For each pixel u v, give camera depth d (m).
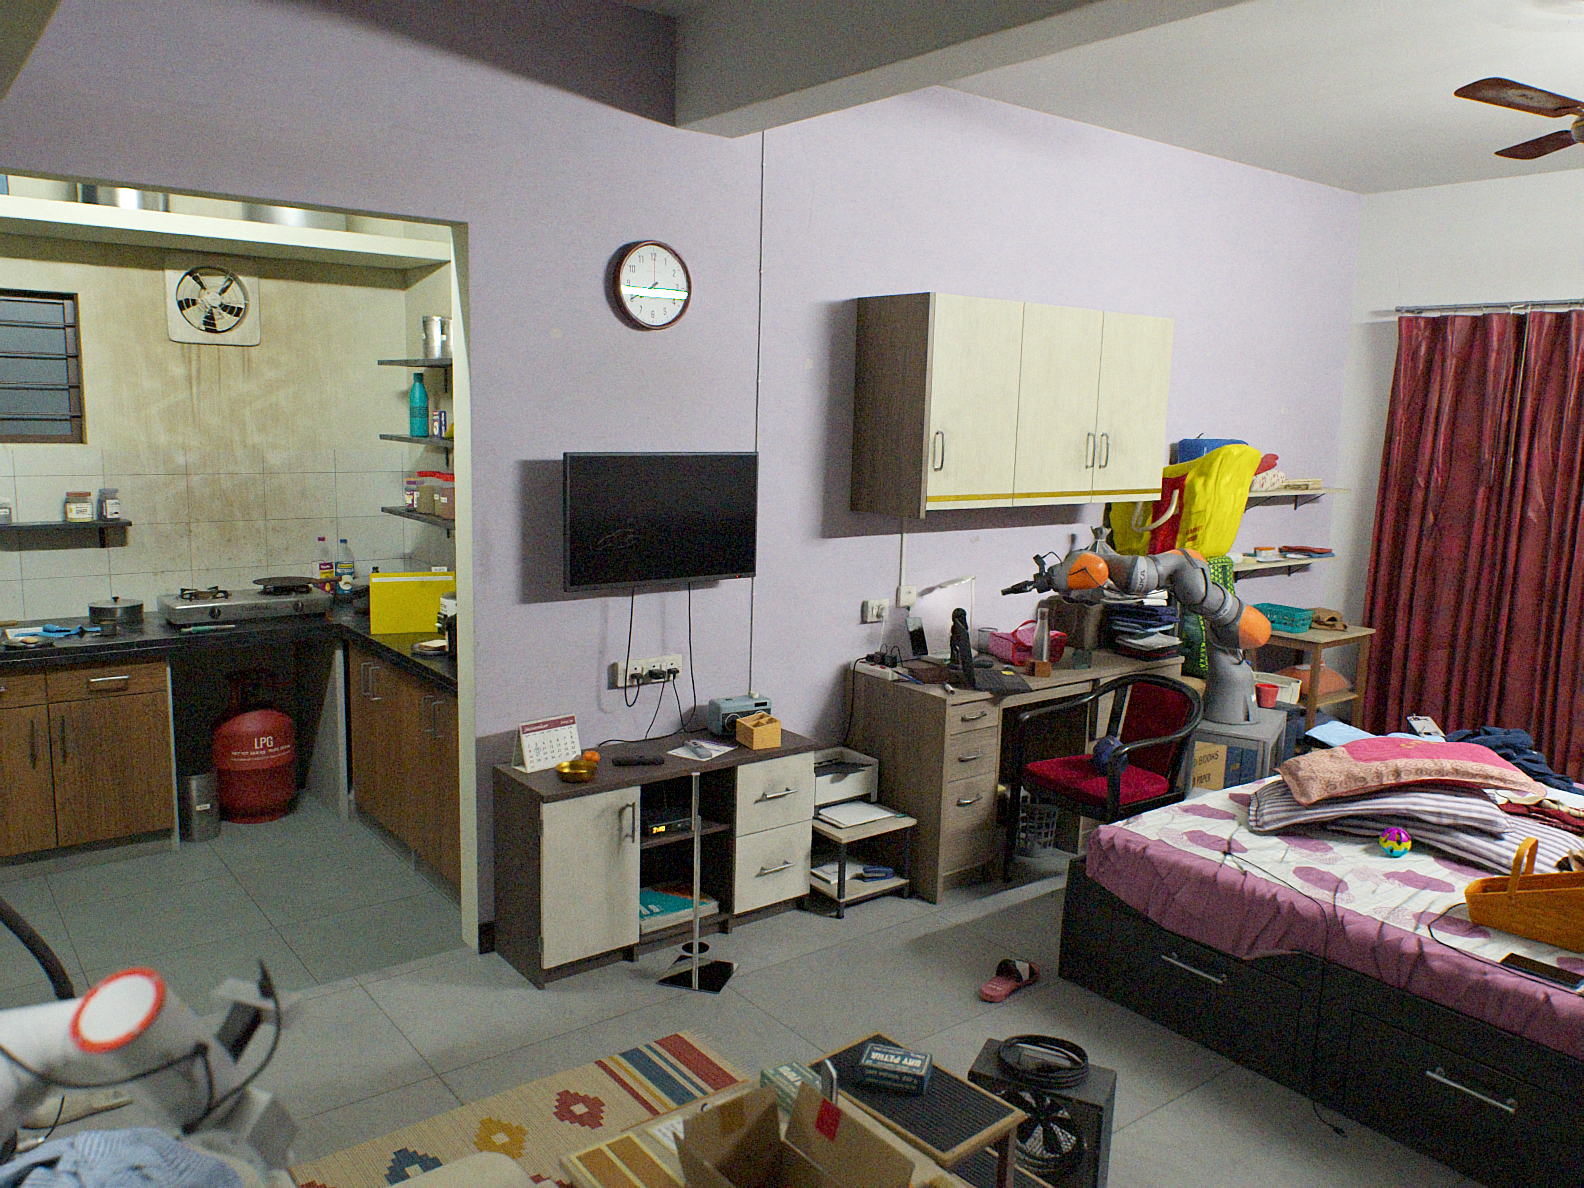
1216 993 3.346
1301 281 6.201
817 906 4.277
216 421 5.011
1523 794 4.162
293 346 5.154
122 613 4.692
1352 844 3.627
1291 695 5.957
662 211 3.871
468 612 3.697
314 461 5.275
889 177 4.427
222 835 4.788
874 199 4.399
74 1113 2.912
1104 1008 3.606
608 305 3.801
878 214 4.420
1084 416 4.705
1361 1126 3.043
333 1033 3.340
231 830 4.845
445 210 3.442
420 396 4.980
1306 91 4.443
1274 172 5.917
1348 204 6.372
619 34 3.693
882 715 4.472
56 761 4.302
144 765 4.481
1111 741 4.268
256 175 3.128
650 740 4.080
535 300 3.648
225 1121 1.117
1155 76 4.303
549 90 3.581
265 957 3.774
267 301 5.066
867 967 3.825
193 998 3.509
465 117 3.439
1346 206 6.363
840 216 4.314
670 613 4.109
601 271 3.769
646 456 3.816
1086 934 3.697
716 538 4.026
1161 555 4.359
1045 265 5.007
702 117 3.732
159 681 4.472
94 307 4.686
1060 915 4.261
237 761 4.838
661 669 4.053
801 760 4.097
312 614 4.989
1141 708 4.511
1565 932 2.932
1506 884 3.147
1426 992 2.904
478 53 3.436
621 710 4.044
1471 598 6.067
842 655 4.620
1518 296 5.891
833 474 4.465
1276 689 5.704
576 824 3.587
